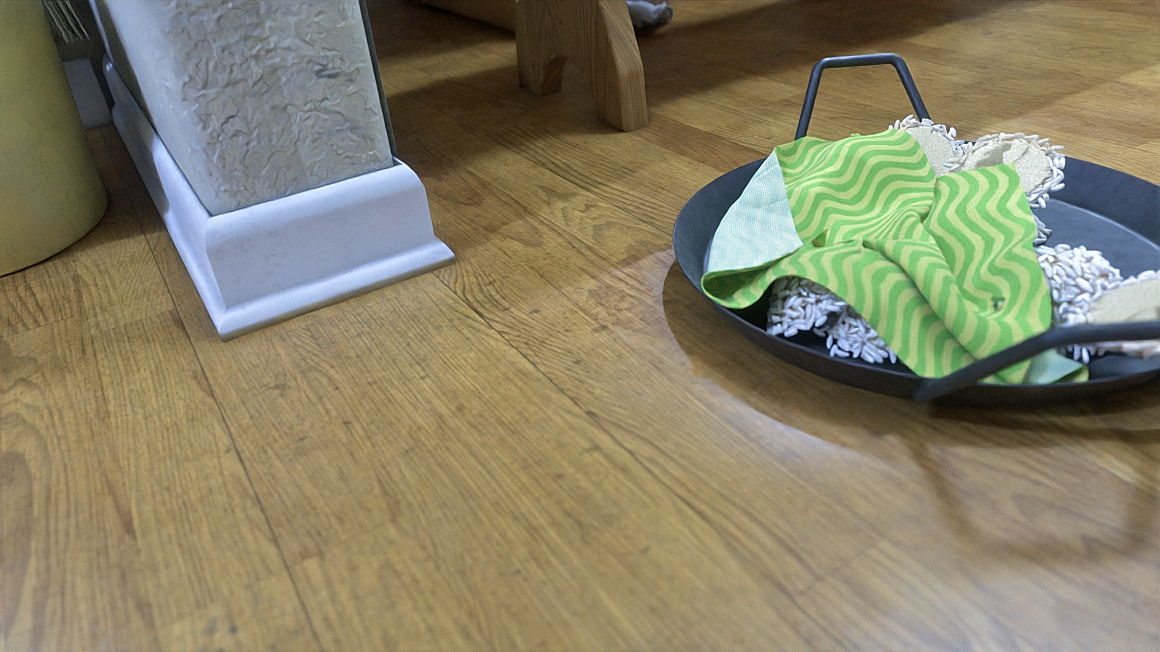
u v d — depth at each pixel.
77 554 0.453
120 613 0.416
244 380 0.587
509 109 1.082
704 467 0.472
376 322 0.641
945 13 1.333
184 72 0.566
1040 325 0.500
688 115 1.003
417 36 1.504
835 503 0.440
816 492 0.448
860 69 1.108
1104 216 0.686
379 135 0.660
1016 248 0.555
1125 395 0.496
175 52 0.559
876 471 0.458
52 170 0.784
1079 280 0.515
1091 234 0.665
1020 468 0.451
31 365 0.628
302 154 0.631
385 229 0.680
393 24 1.614
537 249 0.726
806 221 0.686
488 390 0.553
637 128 0.976
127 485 0.499
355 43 0.619
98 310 0.695
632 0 1.625
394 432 0.522
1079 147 0.823
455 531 0.445
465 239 0.756
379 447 0.511
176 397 0.575
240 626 0.403
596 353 0.580
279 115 0.610
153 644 0.398
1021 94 0.971
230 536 0.456
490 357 0.586
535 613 0.395
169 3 0.544
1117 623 0.365
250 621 0.405
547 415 0.525
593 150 0.926
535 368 0.570
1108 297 0.494
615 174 0.860
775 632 0.376
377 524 0.454
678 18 1.457
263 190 0.627
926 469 0.456
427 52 1.391
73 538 0.464
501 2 1.424
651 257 0.696
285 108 0.611
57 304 0.711
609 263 0.693
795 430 0.493
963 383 0.442
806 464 0.467
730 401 0.522
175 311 0.683
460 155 0.948
